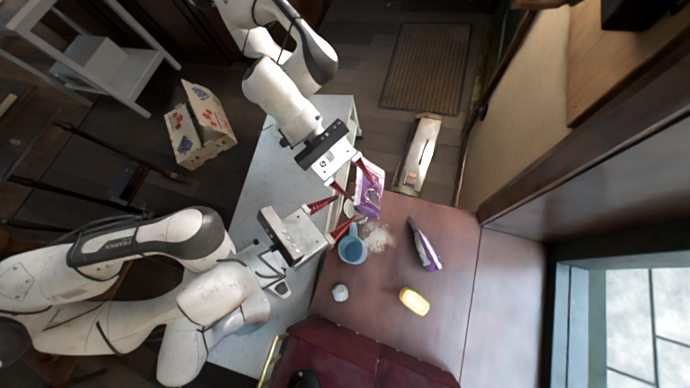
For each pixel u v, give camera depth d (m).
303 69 0.529
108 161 2.034
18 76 2.863
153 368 1.358
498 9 1.637
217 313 0.437
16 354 0.448
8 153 0.950
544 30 0.657
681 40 0.257
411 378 0.573
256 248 0.491
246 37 0.786
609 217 0.469
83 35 2.201
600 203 0.433
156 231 0.422
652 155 0.298
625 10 0.280
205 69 2.207
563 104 0.475
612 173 0.351
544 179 0.453
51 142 2.278
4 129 0.929
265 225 0.471
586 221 0.514
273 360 0.506
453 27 1.784
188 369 0.595
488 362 0.654
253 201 1.137
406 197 0.860
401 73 1.731
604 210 0.451
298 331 0.573
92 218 1.845
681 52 0.240
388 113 1.641
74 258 0.411
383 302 0.756
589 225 0.527
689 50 0.232
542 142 0.521
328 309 0.781
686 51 0.235
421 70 1.705
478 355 0.664
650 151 0.294
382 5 2.032
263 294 0.965
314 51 0.508
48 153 2.228
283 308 0.939
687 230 0.384
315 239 0.537
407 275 0.770
